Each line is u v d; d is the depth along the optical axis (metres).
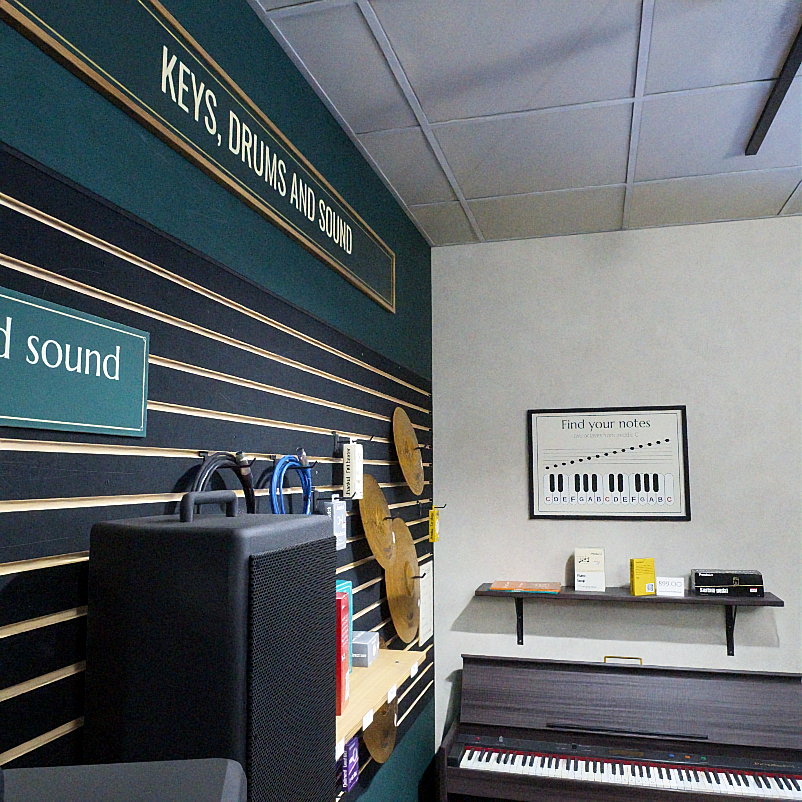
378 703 1.491
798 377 2.845
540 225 3.040
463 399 3.207
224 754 0.774
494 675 2.938
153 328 1.170
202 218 1.365
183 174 1.305
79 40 1.021
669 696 2.739
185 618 0.803
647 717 2.725
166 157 1.253
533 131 2.197
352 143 2.255
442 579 3.150
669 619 2.884
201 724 0.785
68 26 0.999
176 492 1.220
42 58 0.968
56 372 0.943
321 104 2.000
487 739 2.826
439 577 3.154
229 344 1.415
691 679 2.748
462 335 3.238
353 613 2.068
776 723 2.607
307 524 0.976
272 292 1.609
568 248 3.148
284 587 0.880
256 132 1.569
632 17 1.637
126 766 0.434
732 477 2.874
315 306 1.911
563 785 2.521
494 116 2.095
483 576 3.103
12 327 0.872
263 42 1.647
